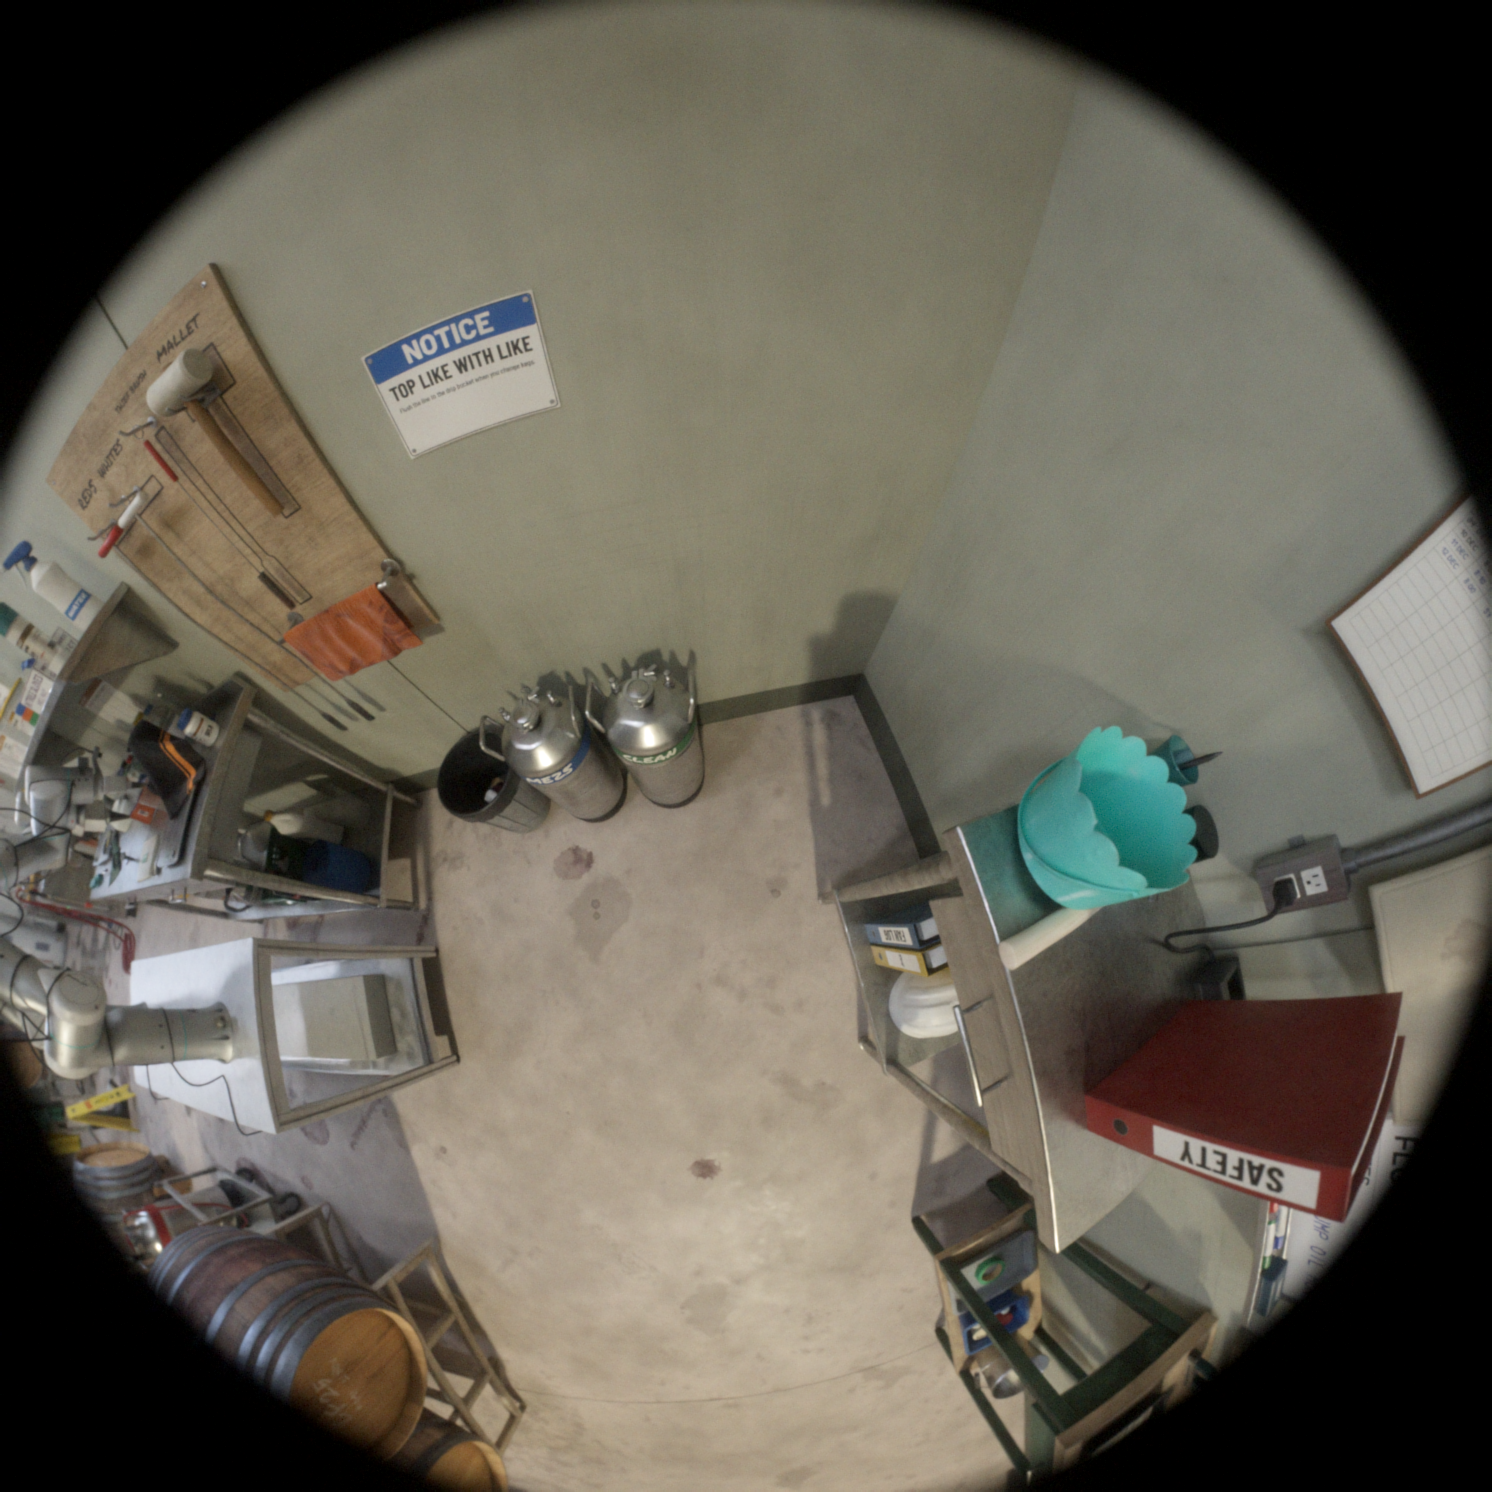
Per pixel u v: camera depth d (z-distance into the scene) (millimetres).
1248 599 196
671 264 260
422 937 1087
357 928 1068
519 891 1190
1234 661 237
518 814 1124
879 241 234
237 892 737
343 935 1046
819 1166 792
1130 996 268
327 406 242
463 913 1141
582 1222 664
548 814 1318
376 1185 573
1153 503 282
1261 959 188
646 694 842
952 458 617
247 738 560
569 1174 754
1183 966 269
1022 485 499
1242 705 236
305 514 346
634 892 1205
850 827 1304
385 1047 739
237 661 481
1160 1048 210
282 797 1009
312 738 827
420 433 359
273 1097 272
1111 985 279
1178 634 314
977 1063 372
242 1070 264
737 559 809
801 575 894
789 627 1073
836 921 1163
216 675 464
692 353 391
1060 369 303
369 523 441
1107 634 440
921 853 1234
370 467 361
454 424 373
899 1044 784
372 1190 555
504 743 873
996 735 783
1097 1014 267
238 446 184
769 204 191
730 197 179
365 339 197
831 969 1095
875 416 527
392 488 412
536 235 178
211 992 318
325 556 430
